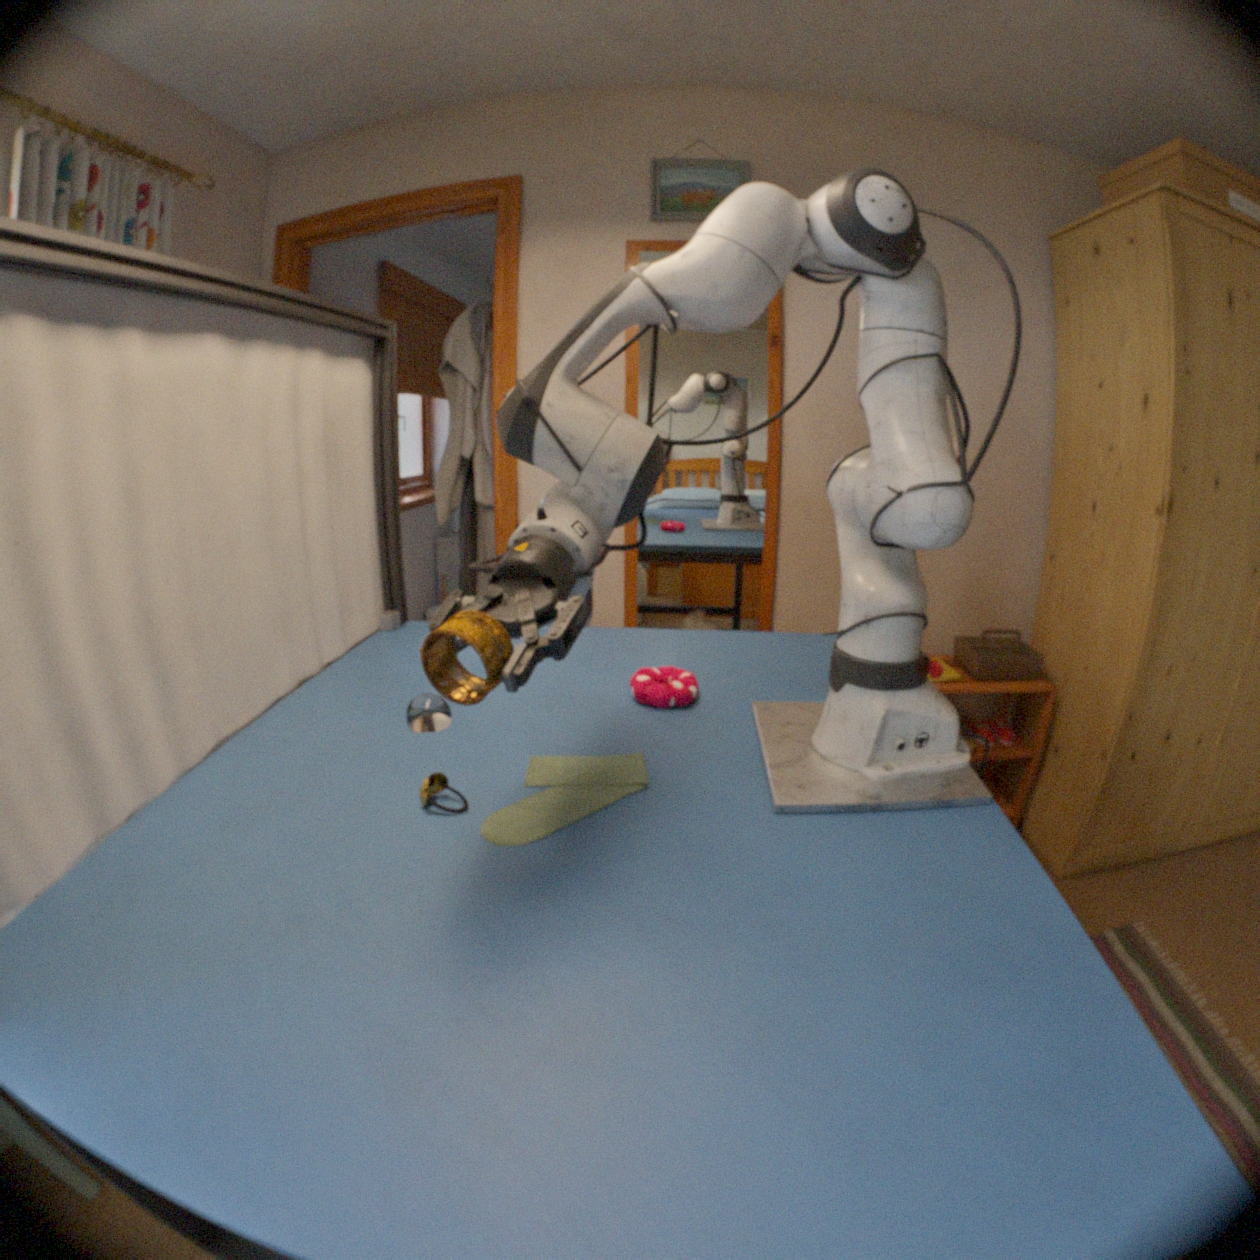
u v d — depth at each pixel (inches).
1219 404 38.07
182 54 30.78
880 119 51.95
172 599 25.49
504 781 28.01
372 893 19.61
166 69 31.93
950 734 27.47
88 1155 11.46
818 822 24.68
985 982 14.80
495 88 52.09
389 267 95.97
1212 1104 23.38
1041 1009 13.12
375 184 58.38
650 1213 8.94
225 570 29.68
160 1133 8.32
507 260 60.96
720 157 55.84
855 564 27.36
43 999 10.57
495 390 65.81
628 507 24.20
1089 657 55.59
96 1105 8.26
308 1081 11.38
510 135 56.06
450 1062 13.01
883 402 23.50
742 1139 10.89
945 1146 9.63
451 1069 12.78
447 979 16.10
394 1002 14.85
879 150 53.48
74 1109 7.87
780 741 30.89
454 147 56.70
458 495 87.78
